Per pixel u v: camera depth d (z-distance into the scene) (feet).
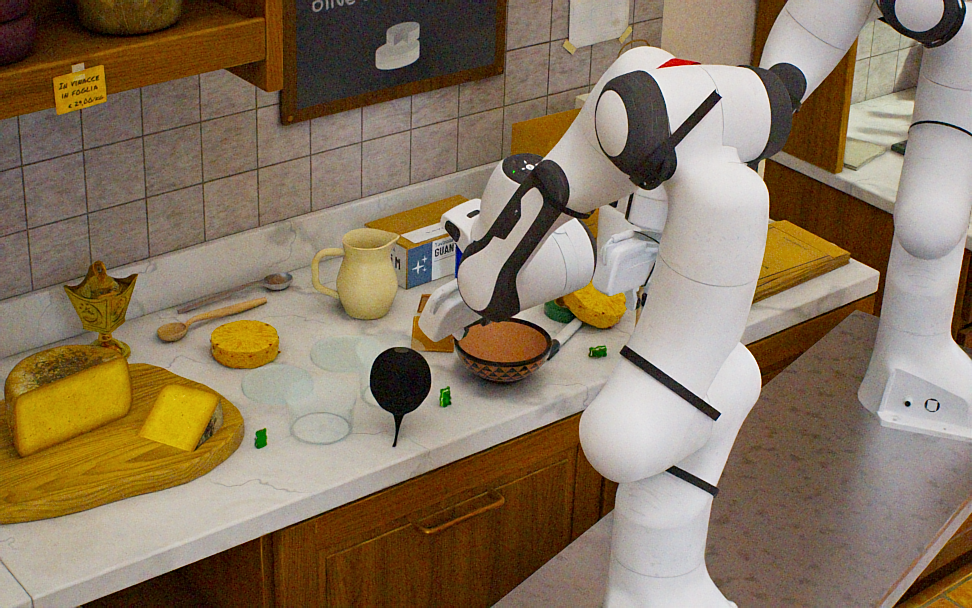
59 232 8.218
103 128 8.157
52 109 7.931
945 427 8.081
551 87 9.994
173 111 8.382
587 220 9.391
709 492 6.139
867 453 7.906
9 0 6.893
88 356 7.426
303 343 8.482
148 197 8.482
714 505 7.479
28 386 7.167
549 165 6.206
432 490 7.774
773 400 8.333
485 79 9.638
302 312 8.782
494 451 7.945
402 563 7.840
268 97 8.724
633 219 8.095
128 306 8.600
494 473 8.005
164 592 8.029
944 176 7.548
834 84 10.535
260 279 9.091
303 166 9.044
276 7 7.585
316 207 9.209
